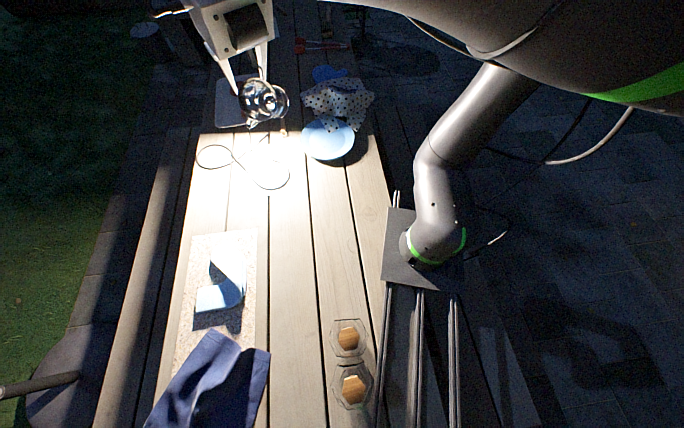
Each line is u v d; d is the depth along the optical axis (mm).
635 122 1948
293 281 690
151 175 1751
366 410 559
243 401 564
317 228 761
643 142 1856
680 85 147
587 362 1222
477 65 2283
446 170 521
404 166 1229
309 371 594
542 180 1707
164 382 586
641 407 1142
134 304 944
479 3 122
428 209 511
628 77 144
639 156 1795
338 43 1166
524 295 1368
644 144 1847
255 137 931
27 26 2635
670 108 175
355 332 532
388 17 2669
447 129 471
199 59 2259
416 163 593
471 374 836
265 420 553
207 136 935
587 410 1138
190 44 2134
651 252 1472
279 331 633
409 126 1350
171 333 633
